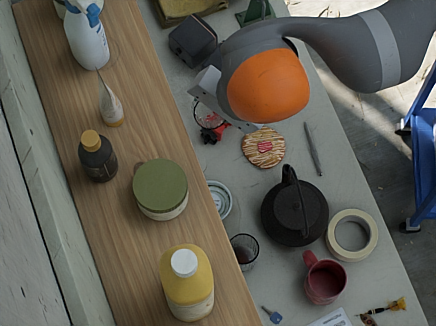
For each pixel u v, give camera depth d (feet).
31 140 3.287
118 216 4.563
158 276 4.458
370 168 9.571
